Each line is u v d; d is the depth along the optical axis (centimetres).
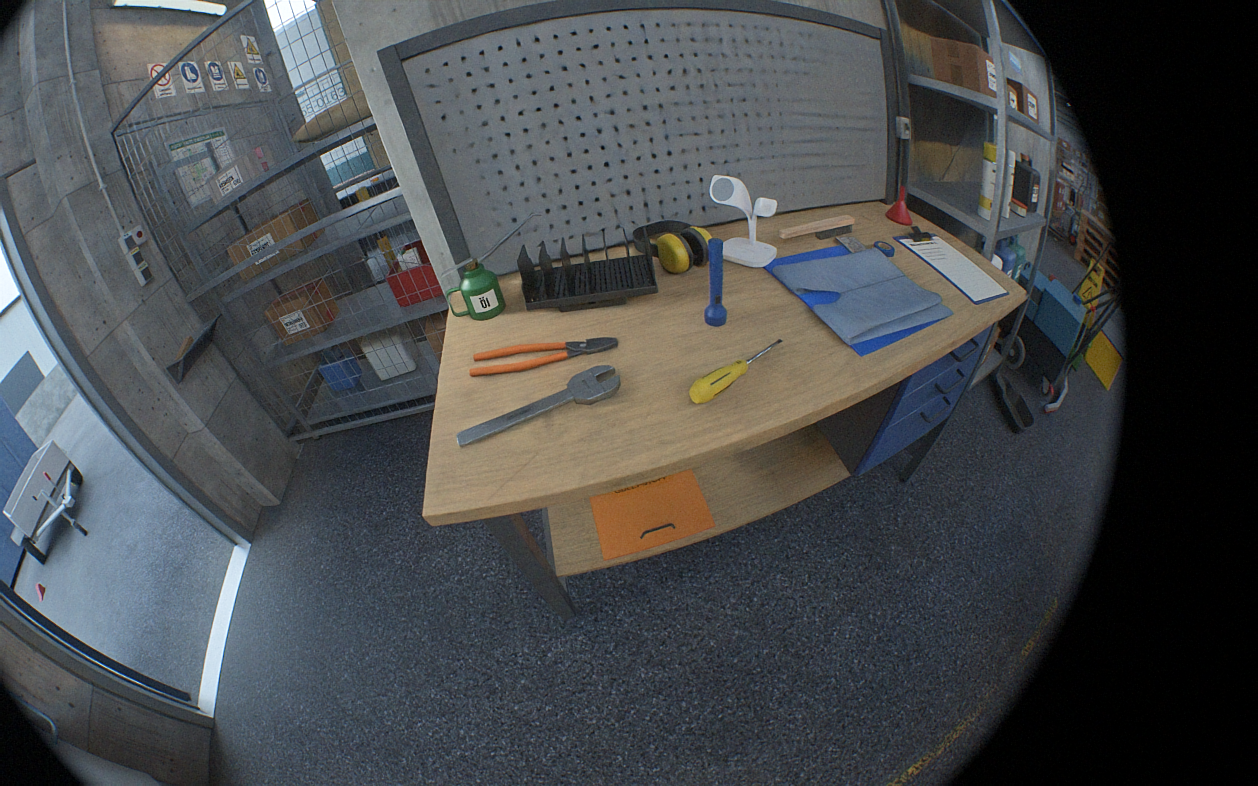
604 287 69.1
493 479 47.6
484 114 67.5
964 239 85.5
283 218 138.3
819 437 101.4
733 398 46.1
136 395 107.6
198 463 135.7
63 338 70.5
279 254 147.3
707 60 59.3
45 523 137.9
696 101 65.7
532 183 77.4
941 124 55.9
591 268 76.1
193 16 117.6
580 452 47.3
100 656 46.1
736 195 66.6
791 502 89.7
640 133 70.9
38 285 56.8
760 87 61.8
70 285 74.5
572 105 67.1
